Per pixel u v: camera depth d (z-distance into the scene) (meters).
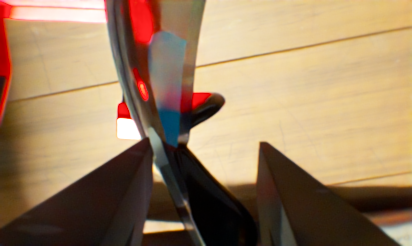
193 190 0.181
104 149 0.559
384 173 0.563
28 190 0.586
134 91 0.185
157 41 0.154
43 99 0.533
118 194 0.165
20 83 0.526
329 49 0.500
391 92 0.519
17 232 0.150
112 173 0.173
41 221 0.154
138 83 0.175
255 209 0.589
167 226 0.604
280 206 0.165
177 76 0.143
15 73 0.521
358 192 0.575
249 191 0.578
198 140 0.550
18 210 0.600
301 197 0.166
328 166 0.560
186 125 0.145
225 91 0.523
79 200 0.162
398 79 0.512
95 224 0.154
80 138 0.553
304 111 0.531
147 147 0.185
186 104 0.143
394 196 0.576
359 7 0.480
